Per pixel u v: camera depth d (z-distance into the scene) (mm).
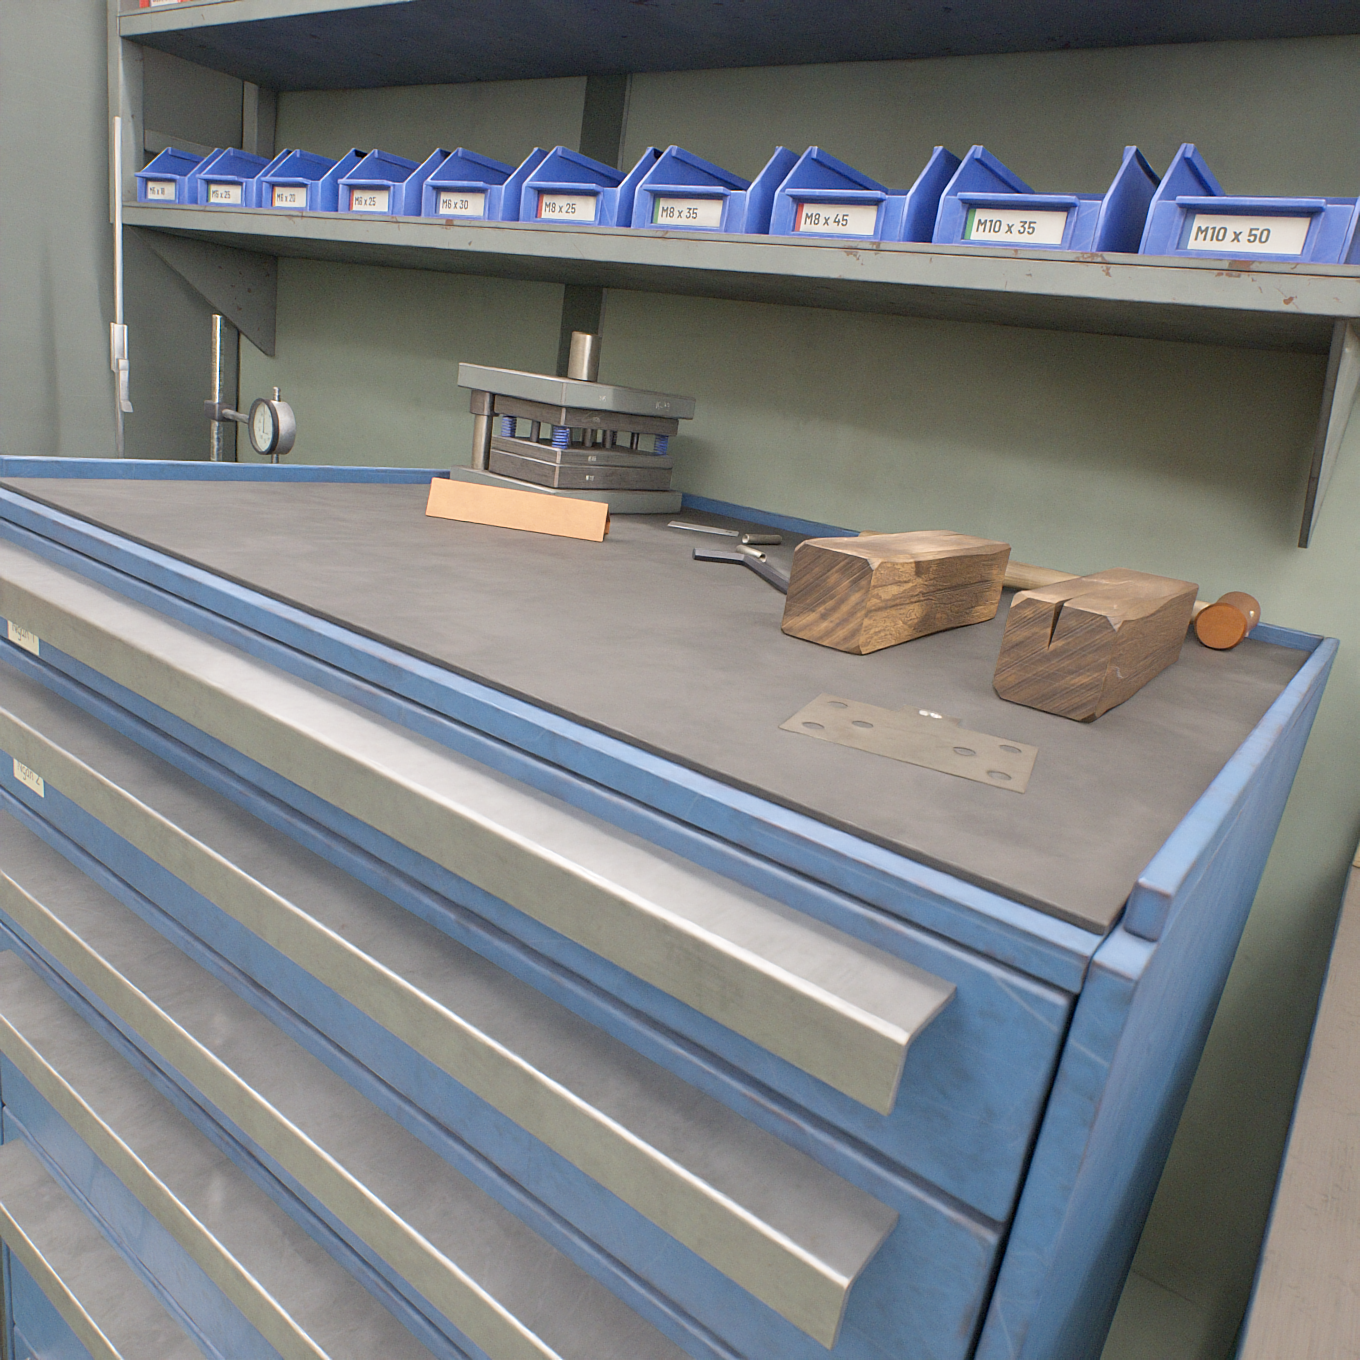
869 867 288
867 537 572
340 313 1327
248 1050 473
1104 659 439
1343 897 666
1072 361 808
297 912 406
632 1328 364
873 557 499
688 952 287
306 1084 458
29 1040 603
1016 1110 272
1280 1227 364
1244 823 413
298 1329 455
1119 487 801
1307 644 727
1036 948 262
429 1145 432
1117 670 455
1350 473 711
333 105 1279
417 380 1259
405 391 1274
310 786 386
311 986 469
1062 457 823
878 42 818
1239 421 746
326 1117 440
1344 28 665
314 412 1389
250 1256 486
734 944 280
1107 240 624
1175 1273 861
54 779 522
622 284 990
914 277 664
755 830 309
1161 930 263
